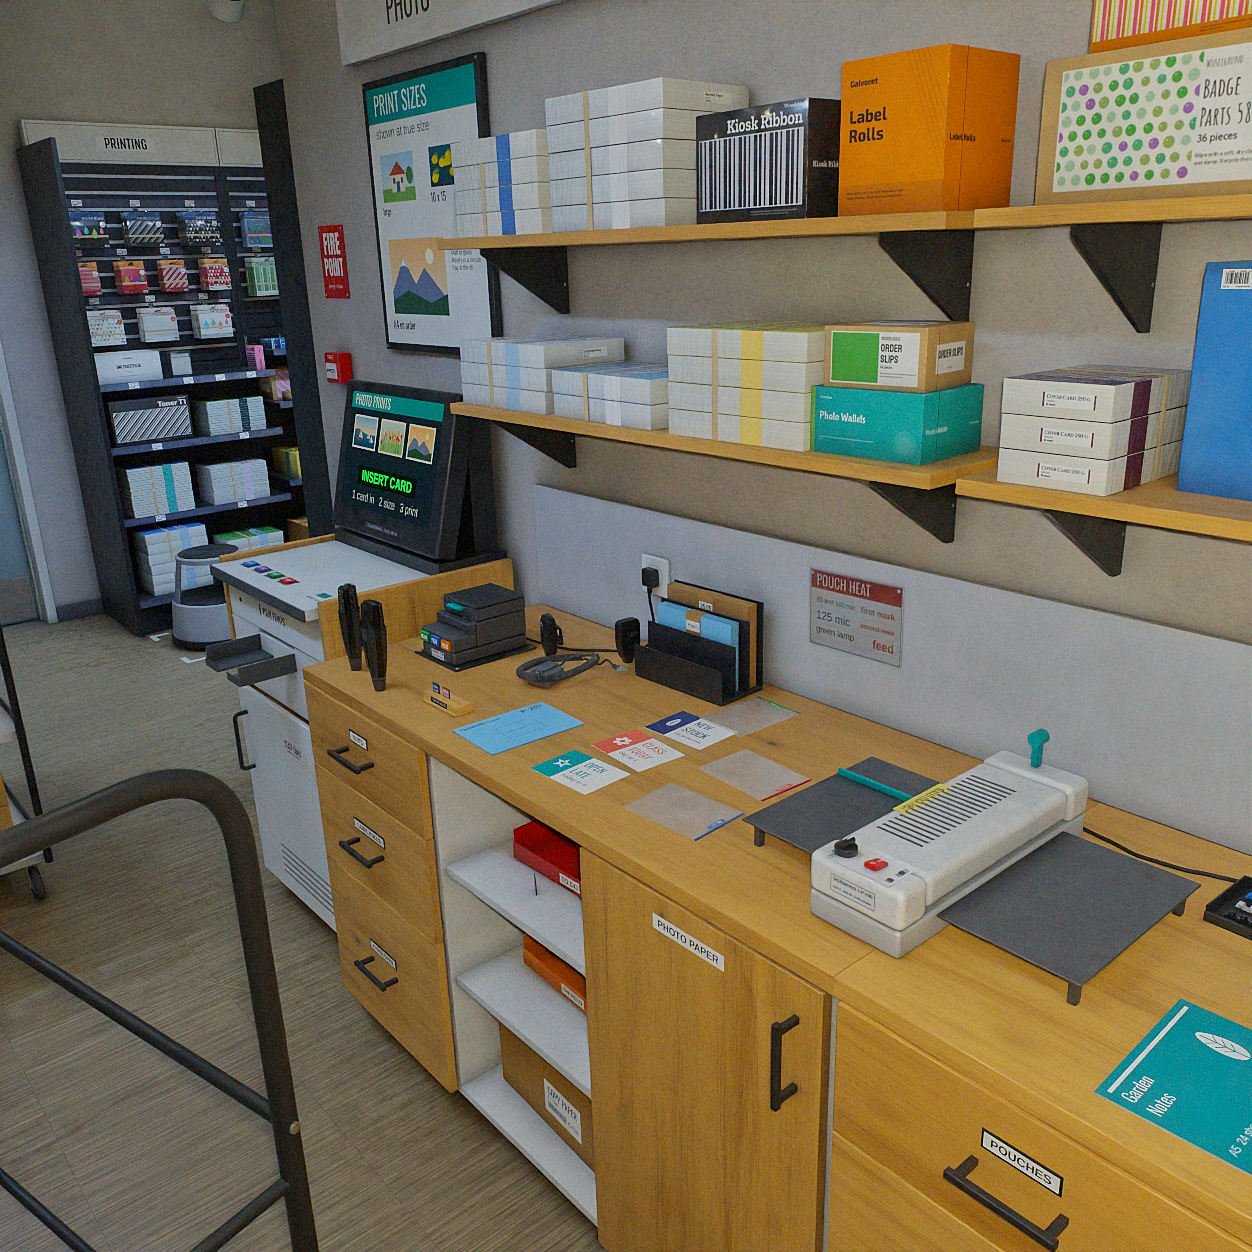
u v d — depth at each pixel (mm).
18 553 5616
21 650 5292
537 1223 2071
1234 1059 1155
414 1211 2106
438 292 2767
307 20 2992
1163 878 1411
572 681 2240
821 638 2056
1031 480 1422
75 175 5249
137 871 3322
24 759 3032
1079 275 1548
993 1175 1183
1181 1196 1018
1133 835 1598
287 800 2889
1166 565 1549
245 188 5753
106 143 5281
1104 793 1686
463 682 2253
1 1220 2115
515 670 2309
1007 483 1446
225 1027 2630
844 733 1962
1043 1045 1187
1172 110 1199
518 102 2394
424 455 2694
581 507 2530
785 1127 1440
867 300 1827
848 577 1973
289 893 3181
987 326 1673
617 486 2438
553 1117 2131
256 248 5855
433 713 2104
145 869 3332
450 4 2448
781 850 1587
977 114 1461
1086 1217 1101
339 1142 2276
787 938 1385
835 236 1846
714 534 2213
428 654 2406
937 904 1367
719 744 1934
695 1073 1570
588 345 2220
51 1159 2256
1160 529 1544
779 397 1719
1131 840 1585
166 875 3295
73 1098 2420
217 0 3717
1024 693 1753
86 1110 2385
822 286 1890
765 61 1873
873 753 1881
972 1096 1180
